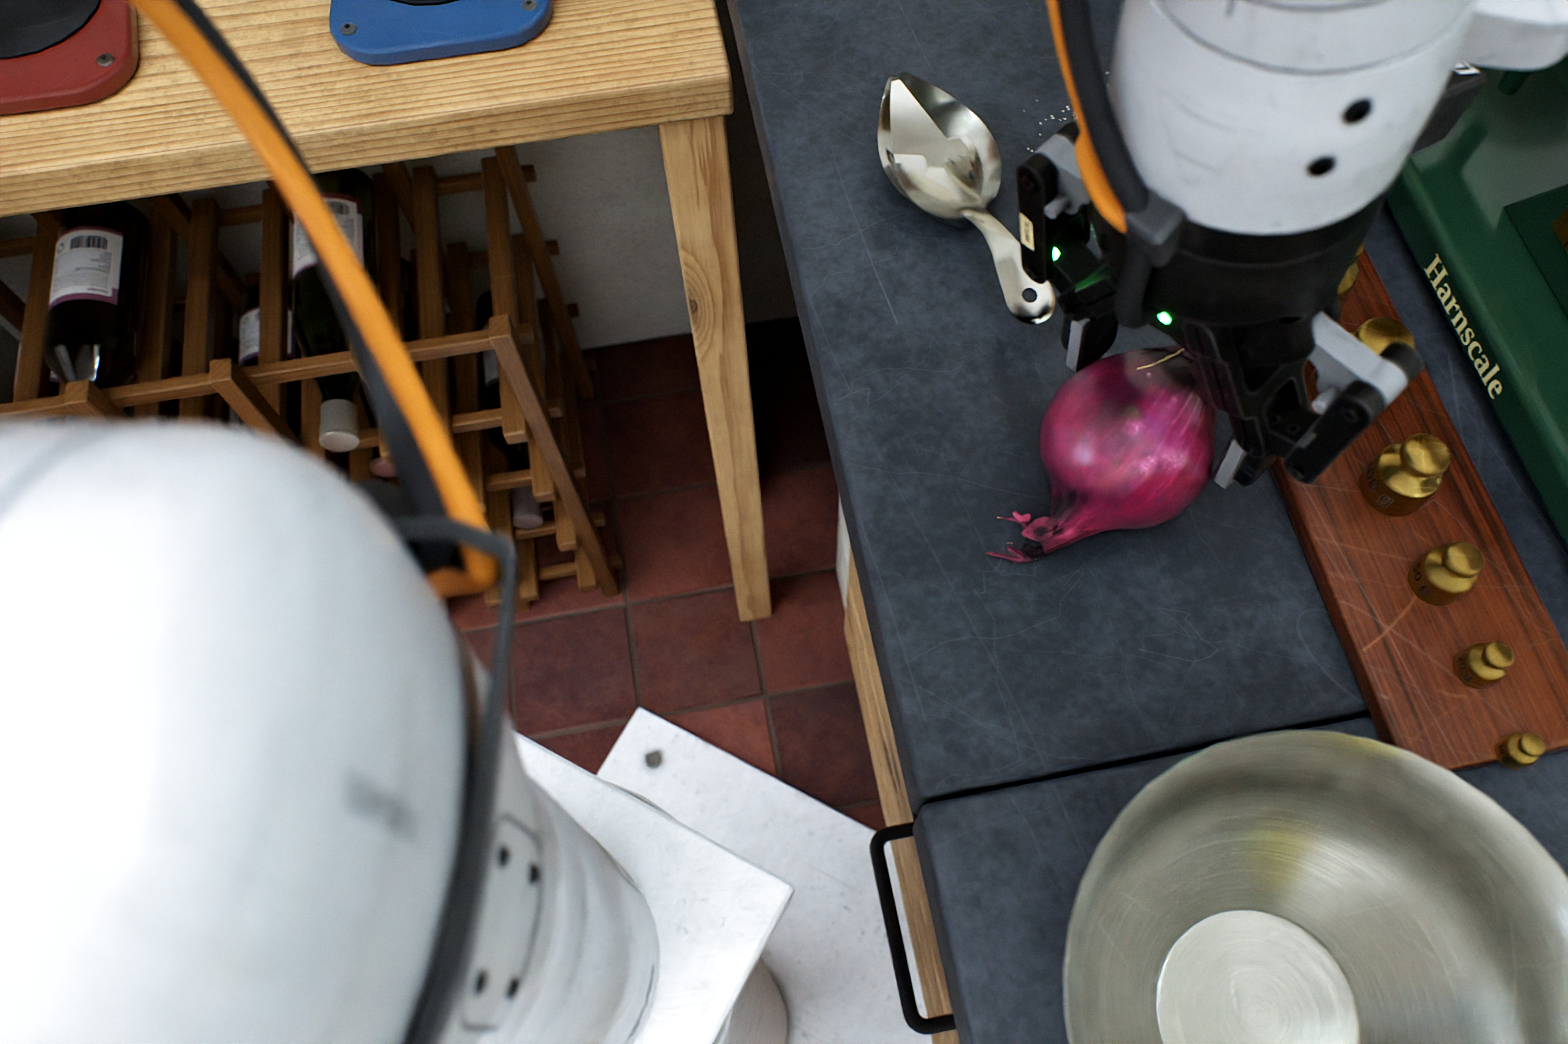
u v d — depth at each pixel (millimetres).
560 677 1368
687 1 641
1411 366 315
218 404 1173
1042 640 433
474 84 613
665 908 402
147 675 99
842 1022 1191
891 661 431
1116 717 420
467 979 181
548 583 1421
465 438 1155
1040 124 547
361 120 603
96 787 94
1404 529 440
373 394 206
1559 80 460
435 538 185
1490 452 468
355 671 127
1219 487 461
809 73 561
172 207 1100
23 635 96
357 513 141
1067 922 389
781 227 549
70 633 97
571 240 1370
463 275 1244
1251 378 360
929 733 418
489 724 175
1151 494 405
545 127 627
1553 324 460
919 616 437
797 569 1429
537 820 227
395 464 199
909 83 532
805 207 525
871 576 446
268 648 111
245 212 1153
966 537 452
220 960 104
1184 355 414
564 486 1141
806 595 1414
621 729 1341
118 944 95
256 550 114
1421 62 224
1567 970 326
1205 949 380
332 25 616
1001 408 478
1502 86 496
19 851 91
